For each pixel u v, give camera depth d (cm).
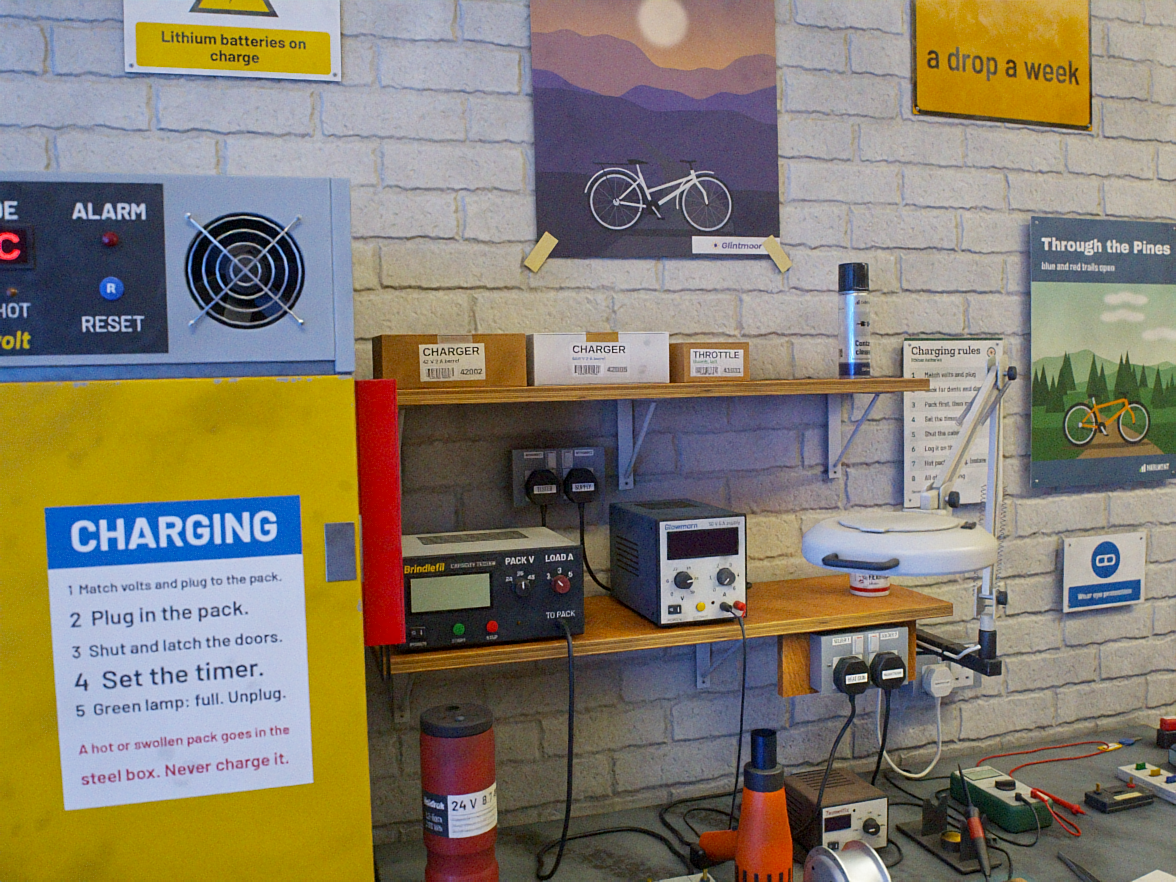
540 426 164.3
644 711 171.9
